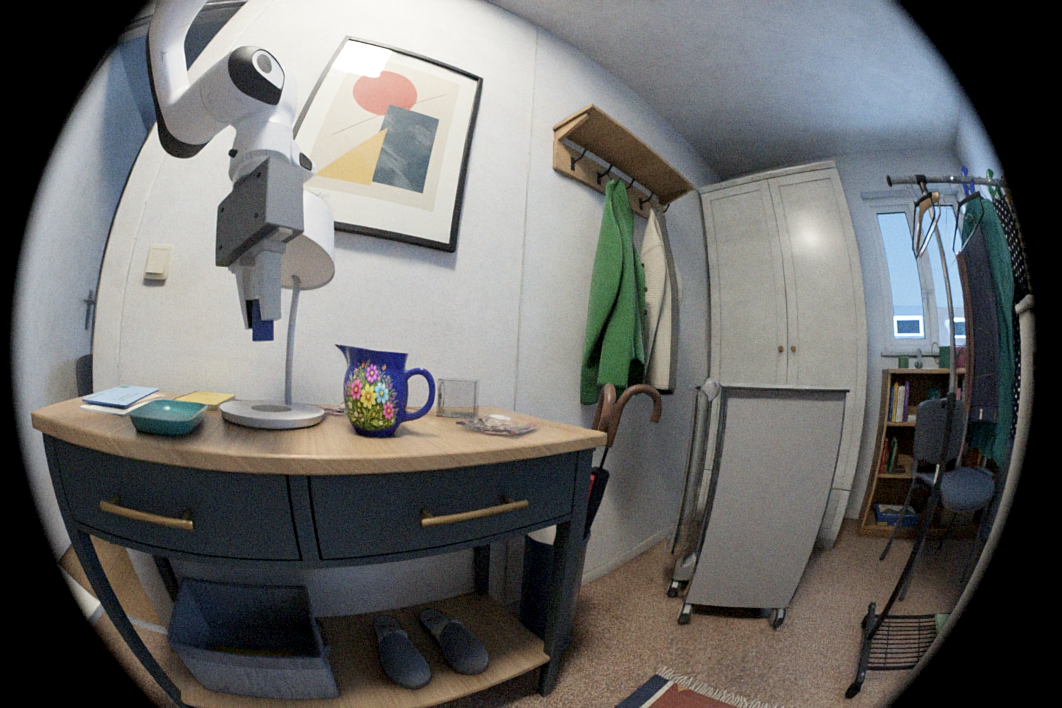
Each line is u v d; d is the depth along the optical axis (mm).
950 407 278
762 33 705
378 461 351
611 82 1323
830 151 1295
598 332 1015
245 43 383
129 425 185
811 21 450
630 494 1318
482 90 883
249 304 280
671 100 1449
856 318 1031
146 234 351
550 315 1042
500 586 924
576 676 628
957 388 549
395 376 443
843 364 1092
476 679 462
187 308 450
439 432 514
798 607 673
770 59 846
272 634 405
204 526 219
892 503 913
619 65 1256
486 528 455
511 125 954
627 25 959
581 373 1050
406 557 381
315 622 451
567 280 1087
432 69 760
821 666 319
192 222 436
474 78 845
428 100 765
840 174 1306
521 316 977
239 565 239
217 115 183
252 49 157
